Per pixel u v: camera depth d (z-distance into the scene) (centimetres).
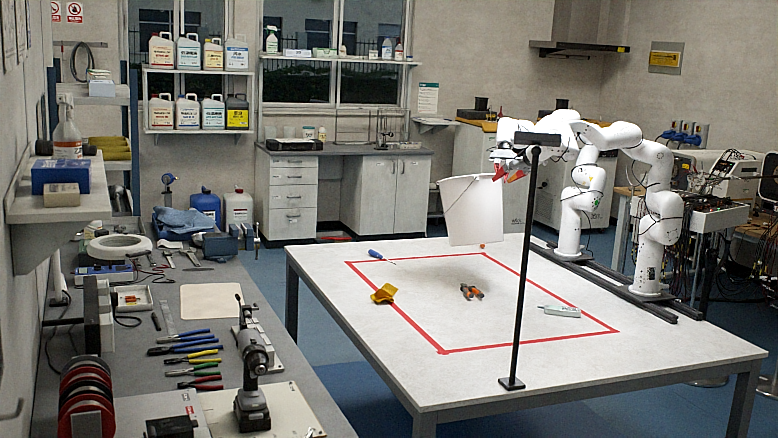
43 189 158.6
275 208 604.3
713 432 355.2
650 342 244.2
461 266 316.0
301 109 655.2
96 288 218.6
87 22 565.5
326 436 176.6
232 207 605.3
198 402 184.7
